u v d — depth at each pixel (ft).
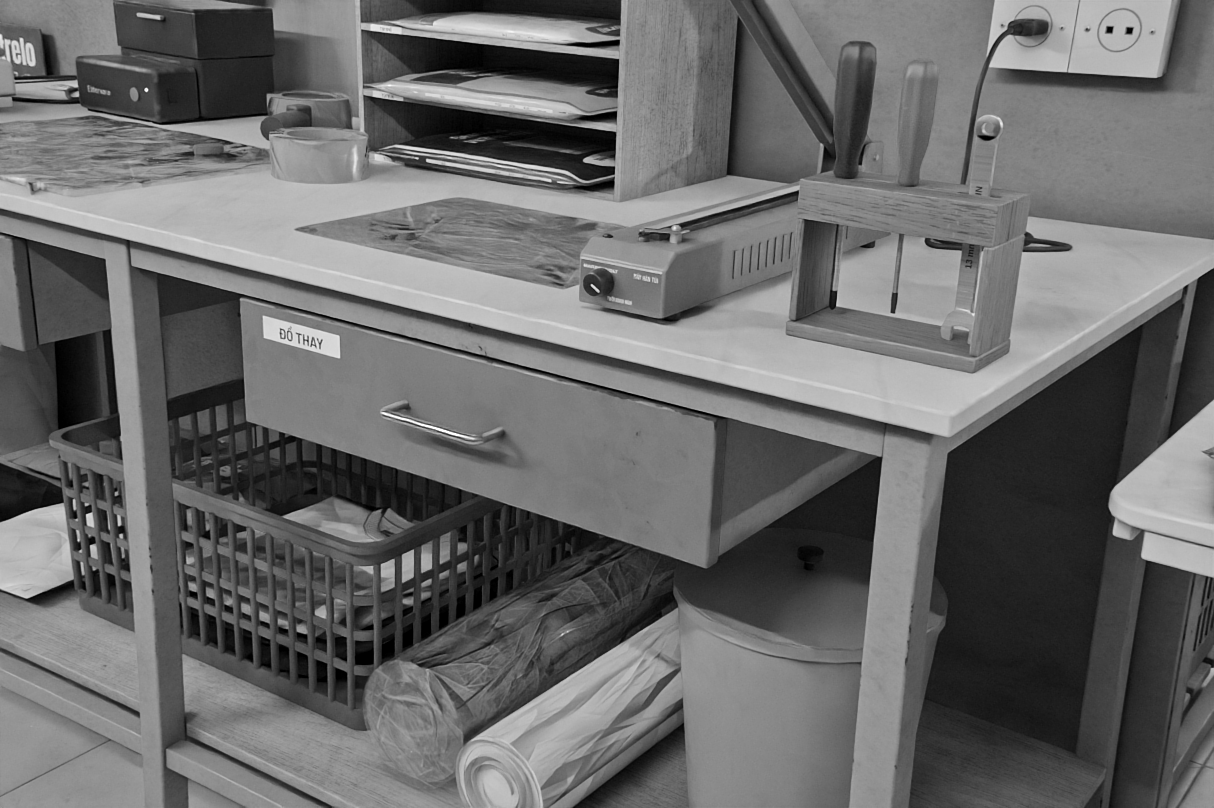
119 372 4.990
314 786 5.142
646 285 3.706
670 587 6.743
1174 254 4.719
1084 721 5.467
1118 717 5.455
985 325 3.415
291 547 5.403
